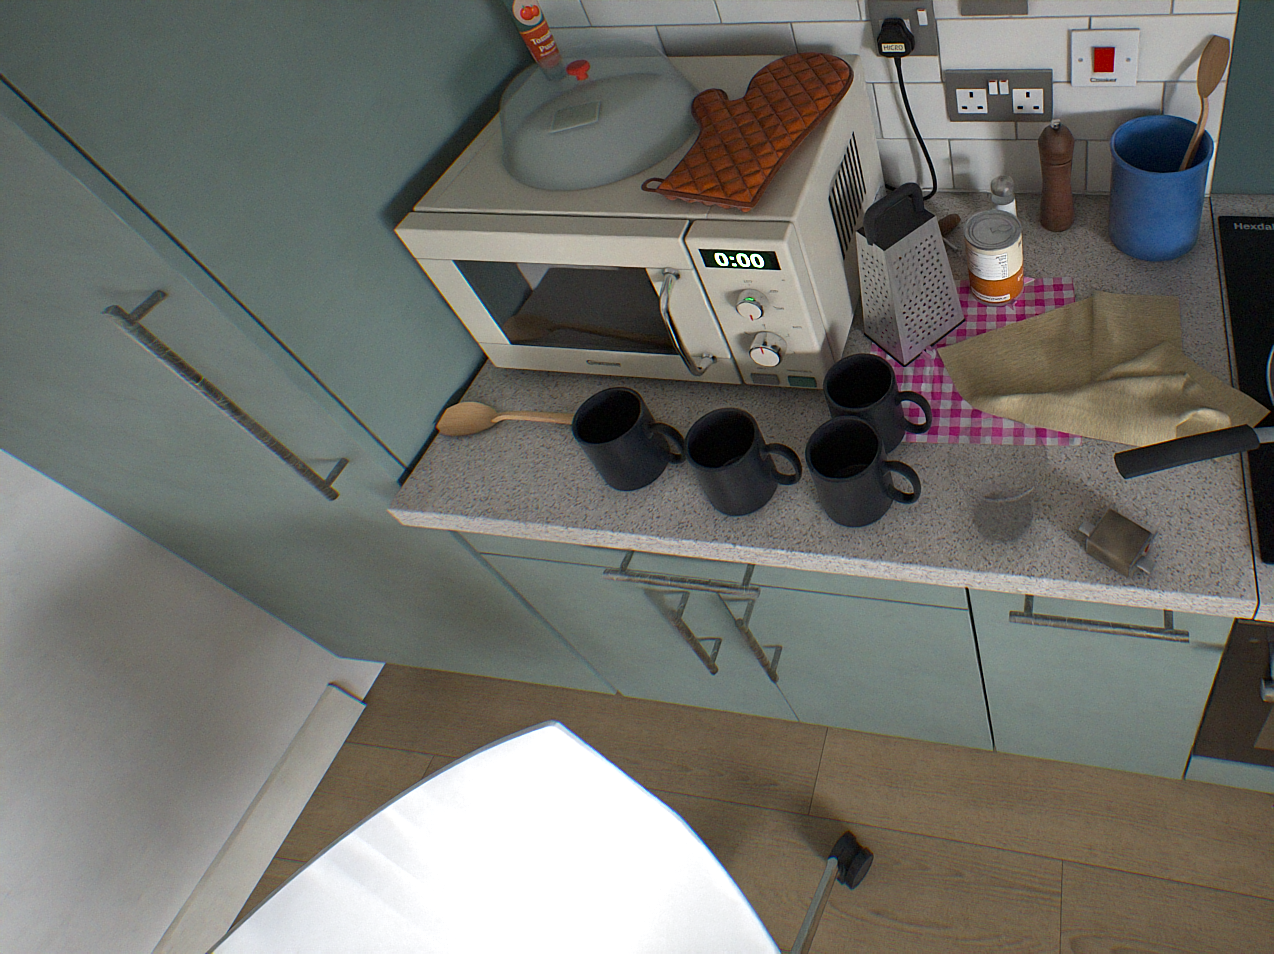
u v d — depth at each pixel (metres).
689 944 0.964
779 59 1.090
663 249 0.913
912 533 0.913
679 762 1.599
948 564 0.883
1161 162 1.189
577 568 1.149
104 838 1.328
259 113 0.860
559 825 0.899
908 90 1.209
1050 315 1.114
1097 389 1.000
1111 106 1.171
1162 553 0.865
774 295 0.936
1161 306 1.104
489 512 0.993
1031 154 1.252
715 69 1.143
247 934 0.767
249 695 1.525
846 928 1.392
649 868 0.962
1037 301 1.136
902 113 1.239
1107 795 1.482
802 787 1.544
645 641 1.316
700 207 0.929
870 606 1.075
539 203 0.968
